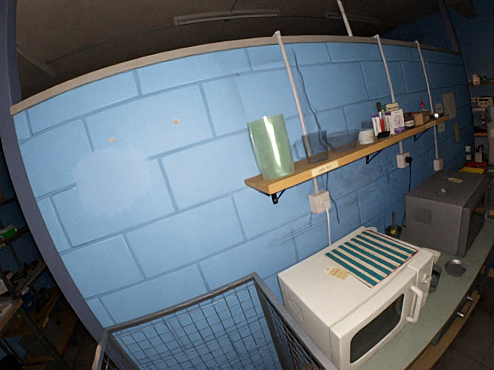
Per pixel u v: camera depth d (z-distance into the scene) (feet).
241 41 2.288
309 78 2.677
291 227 2.846
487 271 2.621
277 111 2.582
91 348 5.208
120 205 2.121
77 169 1.931
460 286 1.901
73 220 1.965
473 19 5.740
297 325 1.700
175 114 2.208
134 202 2.171
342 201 3.098
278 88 2.552
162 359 2.378
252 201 2.609
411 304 1.767
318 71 2.713
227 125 2.403
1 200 4.806
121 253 2.174
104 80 1.918
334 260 2.314
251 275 2.621
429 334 1.597
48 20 3.517
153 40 6.977
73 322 5.998
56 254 1.945
